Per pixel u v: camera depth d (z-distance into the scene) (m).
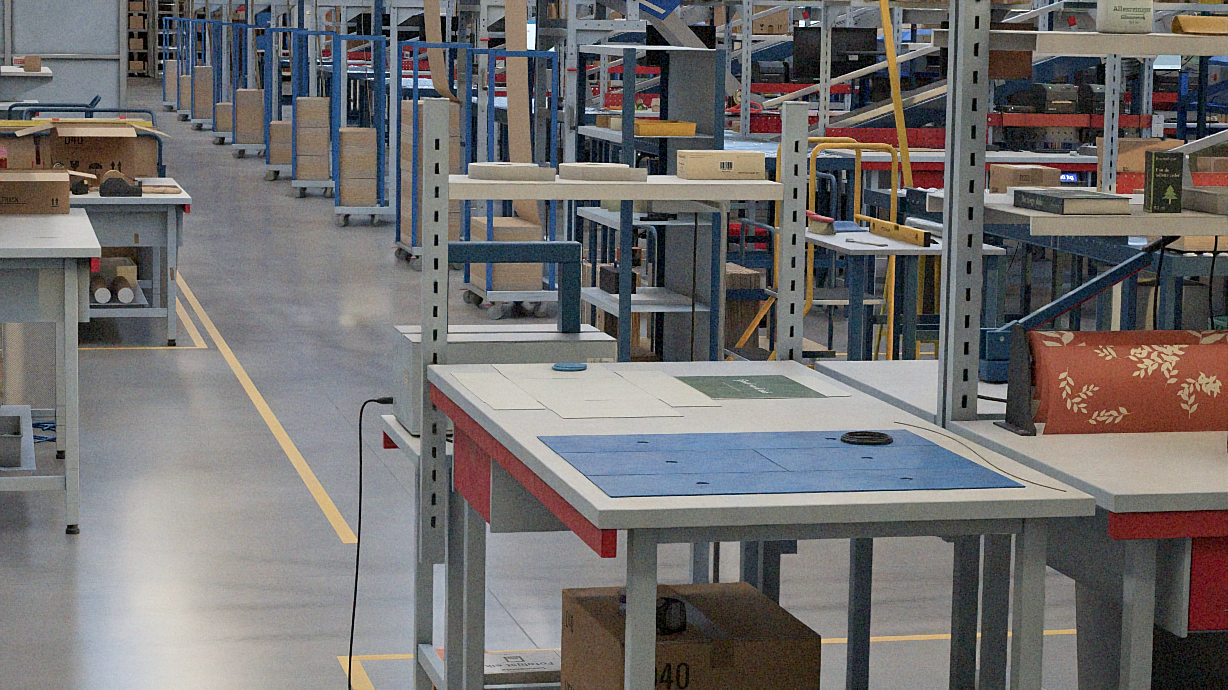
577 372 5.561
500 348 5.963
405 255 17.579
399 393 6.116
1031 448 4.698
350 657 6.192
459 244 6.041
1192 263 8.716
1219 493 4.299
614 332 11.563
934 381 5.537
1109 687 5.602
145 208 12.900
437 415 5.694
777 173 11.258
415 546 6.238
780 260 5.837
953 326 4.987
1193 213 4.866
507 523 5.127
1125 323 9.067
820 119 15.041
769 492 4.209
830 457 4.547
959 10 4.937
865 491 4.245
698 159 5.891
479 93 16.827
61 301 8.337
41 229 8.818
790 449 4.623
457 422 5.324
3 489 8.303
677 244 11.233
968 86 4.932
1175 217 4.796
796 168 5.833
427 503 5.712
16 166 14.340
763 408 5.117
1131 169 11.396
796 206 5.815
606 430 4.815
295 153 23.038
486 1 16.771
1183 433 4.898
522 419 4.926
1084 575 4.737
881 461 4.516
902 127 11.215
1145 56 15.275
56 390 9.702
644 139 15.890
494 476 5.110
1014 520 4.284
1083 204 4.777
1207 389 4.884
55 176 9.412
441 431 5.700
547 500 4.458
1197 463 4.568
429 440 5.697
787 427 4.888
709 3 20.082
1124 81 20.277
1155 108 22.515
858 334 9.144
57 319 8.341
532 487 4.582
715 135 10.508
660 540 4.156
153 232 12.986
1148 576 4.365
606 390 5.306
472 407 5.119
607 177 5.790
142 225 12.971
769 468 4.427
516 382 5.397
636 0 14.281
